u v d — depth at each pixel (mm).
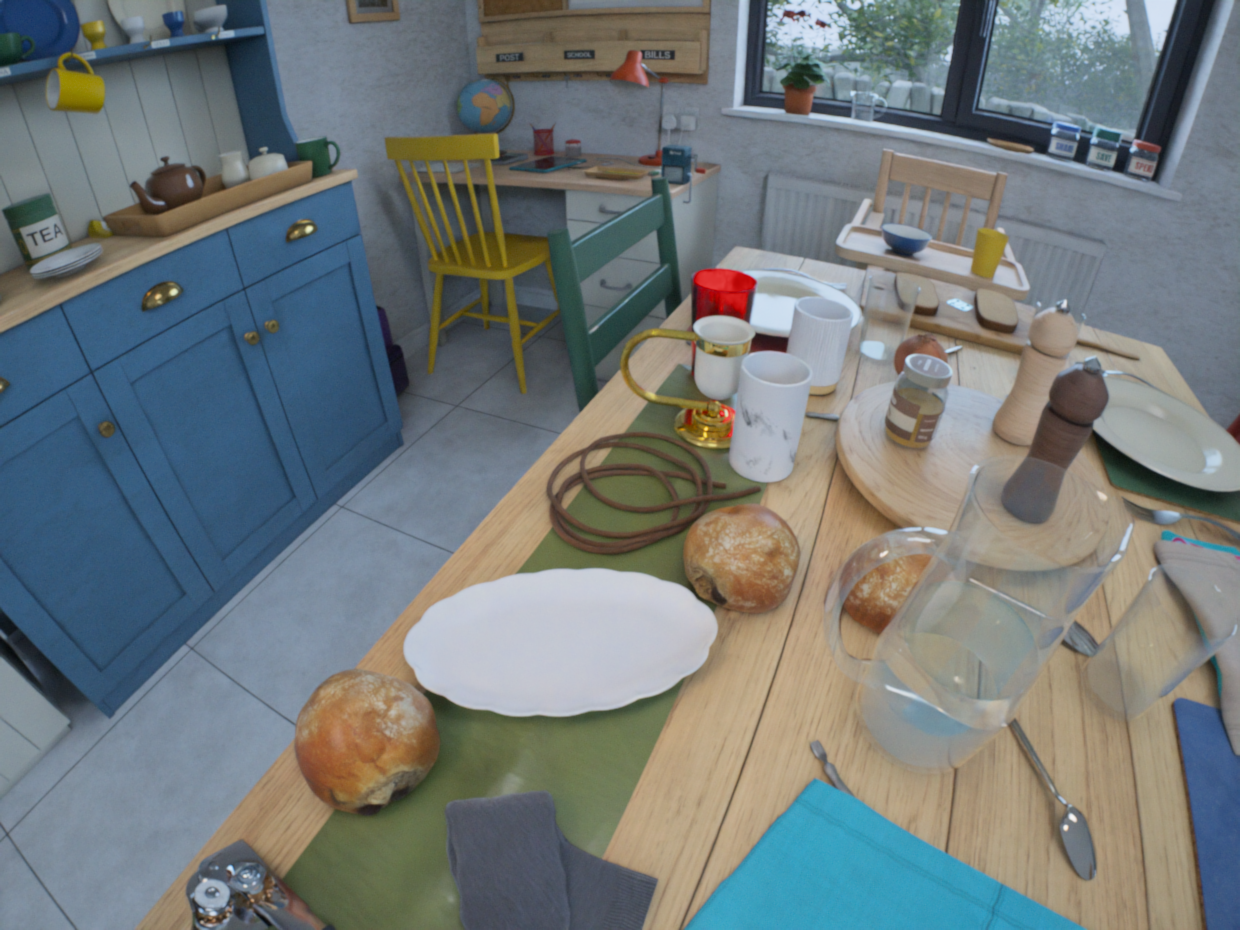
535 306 2826
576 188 1813
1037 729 384
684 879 326
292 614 1417
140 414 1079
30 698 970
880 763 378
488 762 389
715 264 2335
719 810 361
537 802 345
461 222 1877
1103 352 883
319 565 1551
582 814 361
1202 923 257
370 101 1853
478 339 2569
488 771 383
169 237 1031
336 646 1347
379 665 451
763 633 473
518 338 2120
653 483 620
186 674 1258
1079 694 402
